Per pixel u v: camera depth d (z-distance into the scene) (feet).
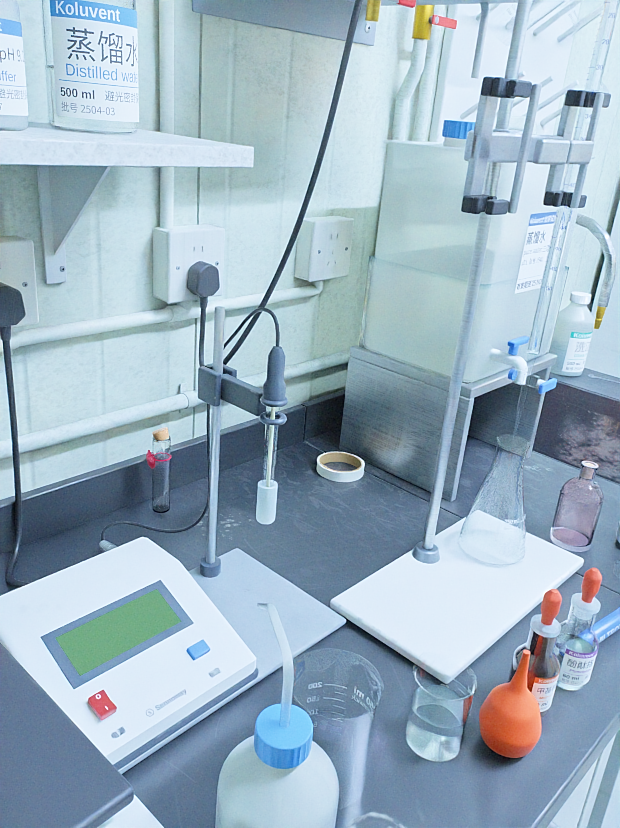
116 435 3.050
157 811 1.797
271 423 2.171
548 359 3.617
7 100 1.862
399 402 3.410
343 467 3.573
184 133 2.813
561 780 1.986
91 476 2.883
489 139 2.017
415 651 2.324
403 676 2.288
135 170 2.712
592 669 2.397
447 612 2.520
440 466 2.659
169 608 2.166
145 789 1.850
